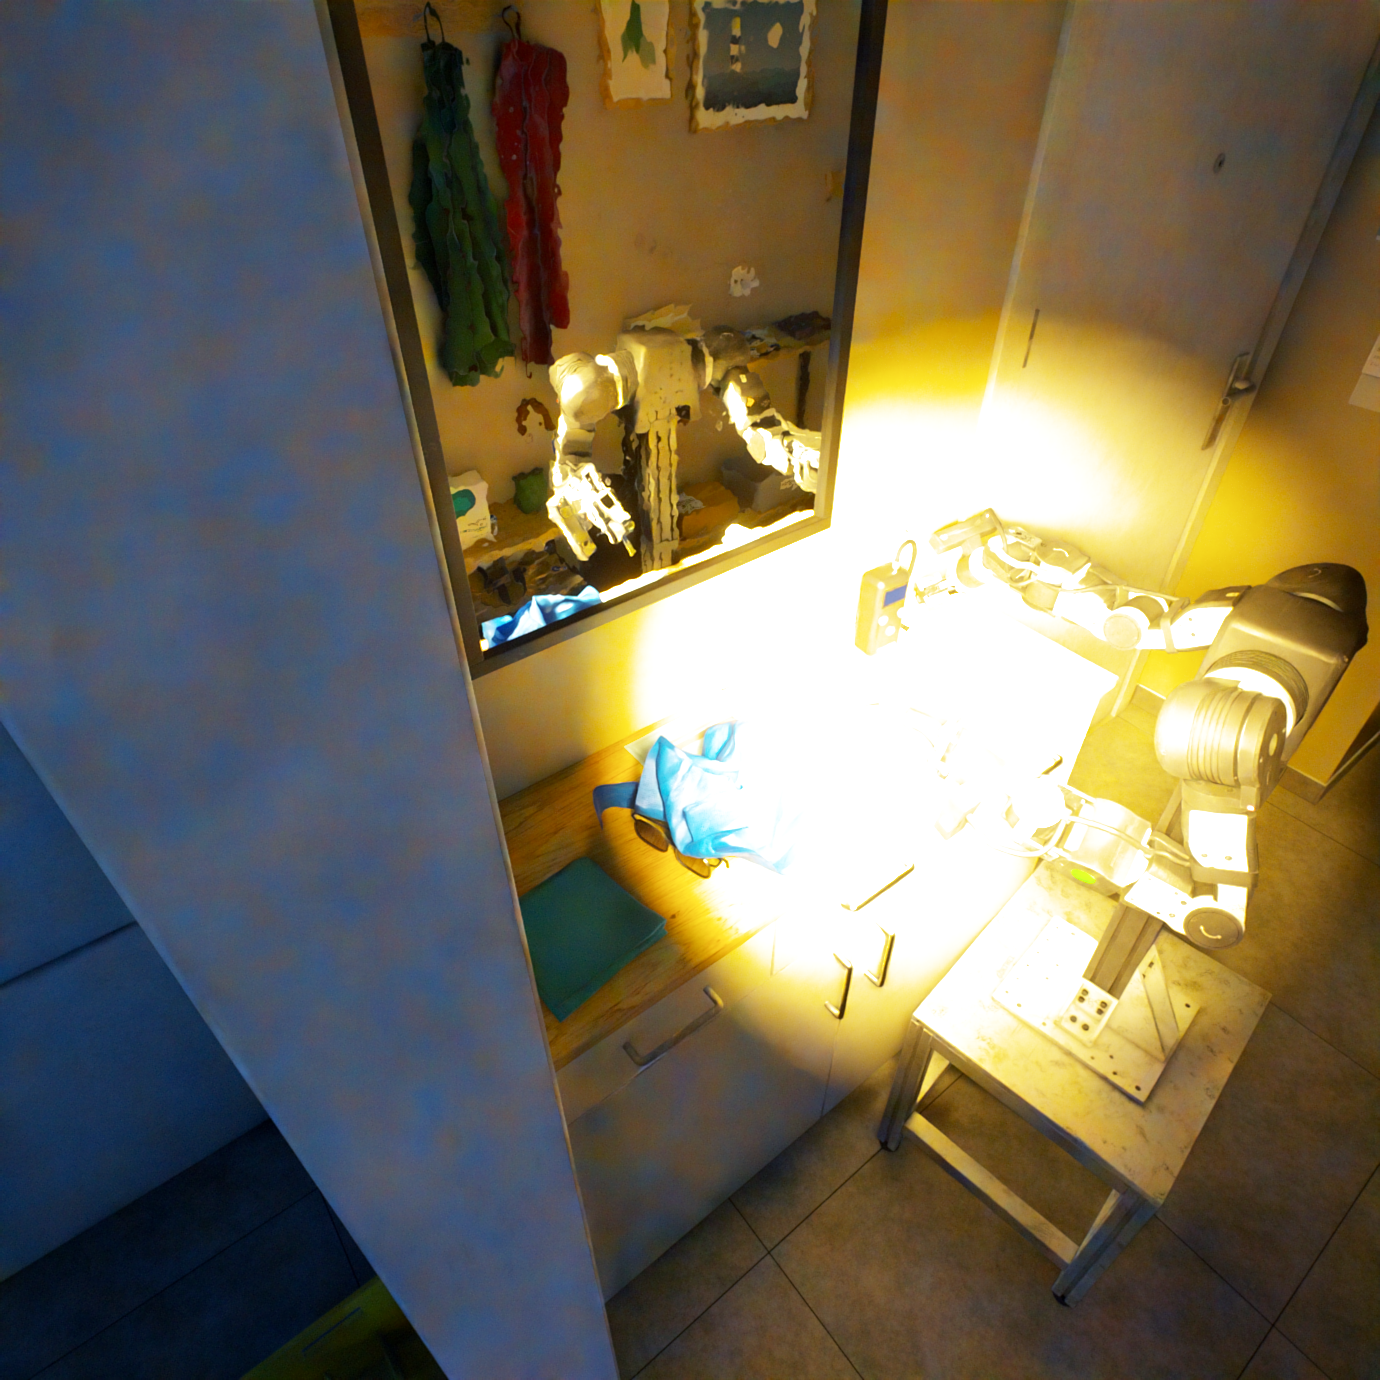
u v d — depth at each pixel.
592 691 1.215
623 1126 1.139
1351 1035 1.888
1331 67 1.573
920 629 1.513
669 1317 1.501
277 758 0.275
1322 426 2.042
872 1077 1.823
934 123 1.075
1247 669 0.912
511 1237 0.559
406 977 0.367
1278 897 2.167
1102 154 1.301
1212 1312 1.502
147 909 0.272
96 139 0.176
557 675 1.158
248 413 0.219
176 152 0.185
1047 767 1.368
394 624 0.276
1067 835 1.023
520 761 1.197
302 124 0.195
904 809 1.191
